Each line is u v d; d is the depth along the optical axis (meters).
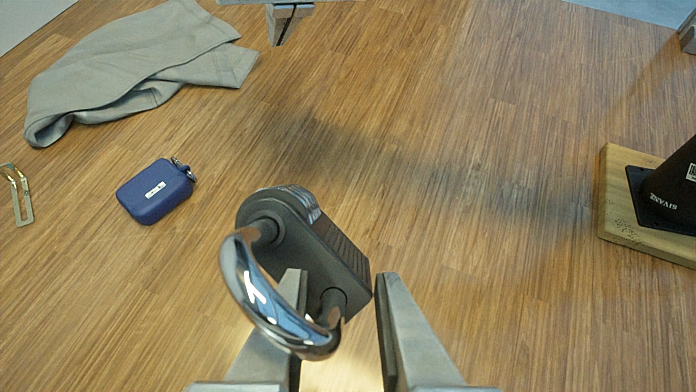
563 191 0.453
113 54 0.503
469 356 0.349
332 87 0.523
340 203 0.427
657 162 0.463
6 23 0.511
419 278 0.386
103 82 0.476
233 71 0.526
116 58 0.498
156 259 0.381
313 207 0.132
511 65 0.569
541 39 0.607
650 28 0.639
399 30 0.598
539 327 0.367
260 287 0.070
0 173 0.401
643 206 0.423
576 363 0.351
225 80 0.501
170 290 0.366
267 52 0.554
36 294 0.357
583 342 0.362
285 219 0.108
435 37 0.594
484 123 0.504
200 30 0.554
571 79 0.560
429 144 0.479
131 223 0.400
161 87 0.483
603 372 0.349
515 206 0.438
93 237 0.390
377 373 0.338
